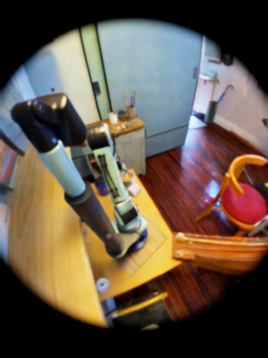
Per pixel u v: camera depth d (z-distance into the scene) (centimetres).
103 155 35.6
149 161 218.0
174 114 182.3
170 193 175.2
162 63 130.6
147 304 49.4
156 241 69.7
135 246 64.7
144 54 118.9
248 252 54.9
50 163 16.4
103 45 102.3
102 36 96.7
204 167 199.6
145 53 118.5
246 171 187.0
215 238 60.9
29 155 51.8
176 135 211.4
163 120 182.3
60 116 15.3
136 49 113.5
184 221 149.4
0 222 29.4
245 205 101.7
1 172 37.6
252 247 56.0
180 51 127.1
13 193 39.1
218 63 217.2
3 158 40.9
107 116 152.2
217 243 58.4
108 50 106.5
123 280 60.3
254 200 103.4
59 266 25.2
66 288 22.5
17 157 48.3
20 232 30.4
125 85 133.6
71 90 122.6
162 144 212.9
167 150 226.8
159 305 53.8
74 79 117.2
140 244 65.3
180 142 226.3
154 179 192.7
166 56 126.7
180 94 164.2
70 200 22.6
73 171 19.5
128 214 47.4
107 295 56.3
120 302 105.0
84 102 135.1
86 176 204.4
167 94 157.9
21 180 42.6
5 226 30.3
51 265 25.4
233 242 59.2
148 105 158.9
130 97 144.3
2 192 39.9
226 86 226.6
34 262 25.7
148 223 76.5
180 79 150.1
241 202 104.1
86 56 105.9
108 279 60.9
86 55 105.3
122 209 44.8
